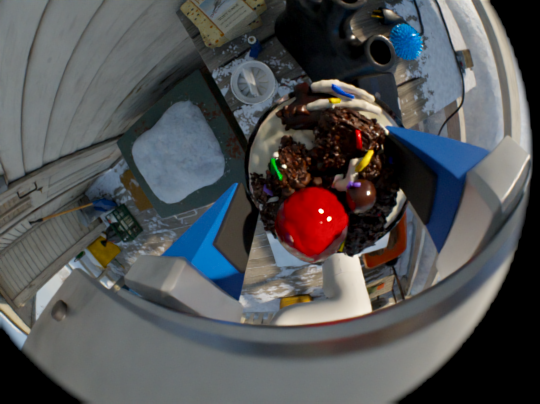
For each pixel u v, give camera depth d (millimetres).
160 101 600
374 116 53
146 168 677
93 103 458
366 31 223
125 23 258
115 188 1798
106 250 2172
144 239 1974
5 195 264
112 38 273
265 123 80
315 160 56
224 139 581
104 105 534
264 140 81
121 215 1868
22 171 343
